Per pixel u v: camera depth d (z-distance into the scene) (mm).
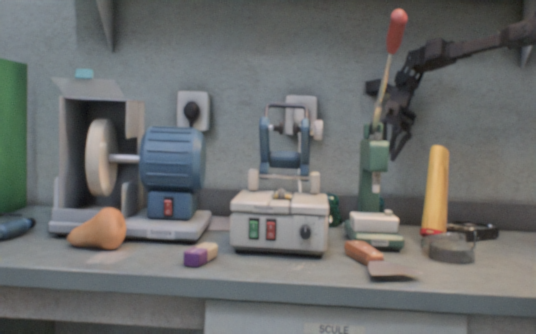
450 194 1561
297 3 1559
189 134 1286
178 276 987
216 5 1571
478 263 1163
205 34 1576
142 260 1075
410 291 966
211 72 1580
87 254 1102
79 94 1603
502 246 1336
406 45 1549
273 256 1149
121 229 1135
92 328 1600
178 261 1079
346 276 1026
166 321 1044
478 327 1015
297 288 976
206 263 1074
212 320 1009
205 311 1010
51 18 1597
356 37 1555
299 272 1039
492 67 1539
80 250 1131
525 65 1534
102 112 1424
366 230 1244
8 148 1467
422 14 1543
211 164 1592
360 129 1566
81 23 1593
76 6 1592
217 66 1579
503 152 1548
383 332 994
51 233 1220
